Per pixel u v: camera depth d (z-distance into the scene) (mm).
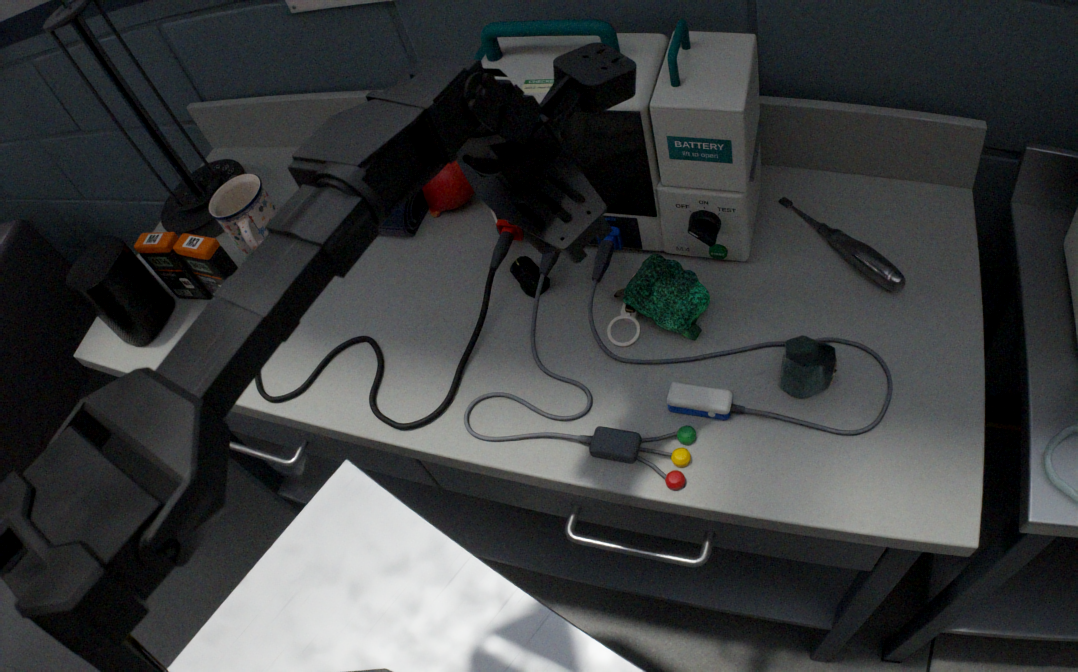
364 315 885
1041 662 1082
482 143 456
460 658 614
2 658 1639
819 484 626
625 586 1139
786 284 763
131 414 307
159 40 1055
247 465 1316
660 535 794
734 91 633
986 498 1045
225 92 1124
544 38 756
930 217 764
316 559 706
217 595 1644
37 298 1639
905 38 679
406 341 844
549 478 701
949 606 842
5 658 1638
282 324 344
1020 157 700
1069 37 577
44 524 269
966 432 610
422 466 856
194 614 1624
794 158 846
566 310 815
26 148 1510
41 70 1217
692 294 730
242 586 705
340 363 849
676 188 729
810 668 1244
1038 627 887
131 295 904
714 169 687
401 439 767
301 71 1033
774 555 744
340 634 652
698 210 742
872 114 748
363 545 705
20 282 1583
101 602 248
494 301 847
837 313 725
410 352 833
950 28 644
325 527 726
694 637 1347
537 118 475
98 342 994
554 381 764
